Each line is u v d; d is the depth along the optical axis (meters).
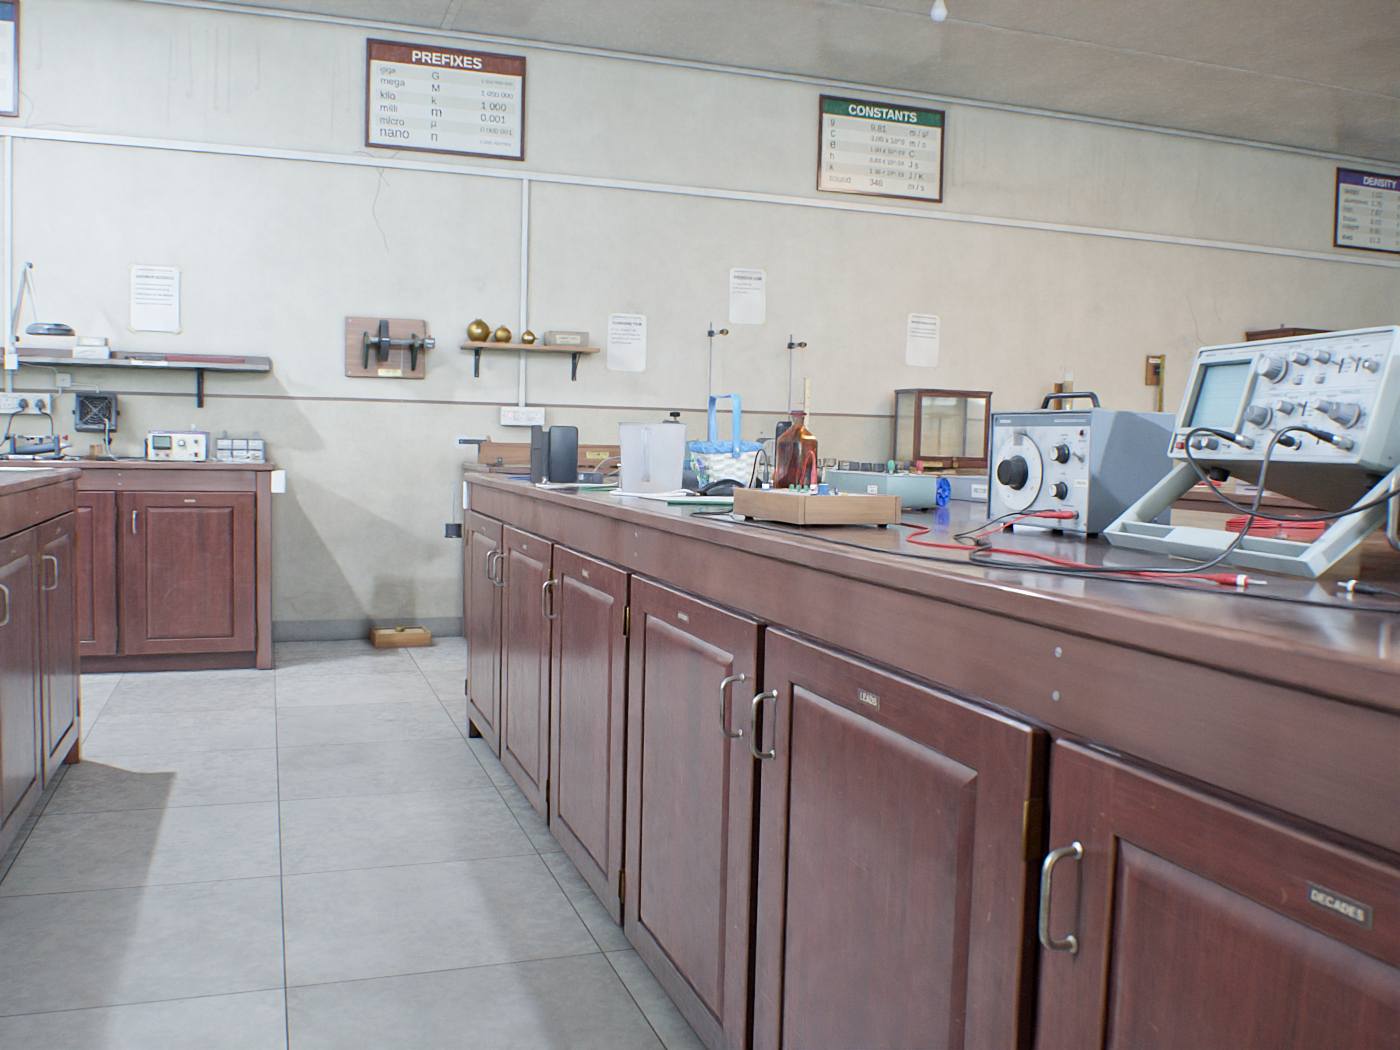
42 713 3.045
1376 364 1.210
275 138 5.699
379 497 5.981
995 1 5.342
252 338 5.732
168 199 5.565
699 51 6.159
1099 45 5.862
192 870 2.770
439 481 6.073
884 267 6.802
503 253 6.096
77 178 5.431
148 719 4.212
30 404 5.384
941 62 6.229
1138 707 0.946
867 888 1.344
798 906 1.519
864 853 1.351
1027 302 7.127
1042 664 1.065
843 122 6.649
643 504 2.301
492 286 6.090
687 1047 2.019
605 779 2.387
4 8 5.273
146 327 5.568
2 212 5.339
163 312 5.588
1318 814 0.779
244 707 4.442
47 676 3.107
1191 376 1.522
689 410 6.482
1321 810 0.777
